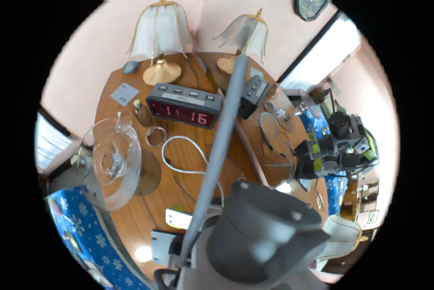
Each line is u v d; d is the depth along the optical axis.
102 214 0.596
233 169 0.325
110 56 0.245
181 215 0.130
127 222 0.190
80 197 0.312
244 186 0.054
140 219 0.207
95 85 0.306
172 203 0.250
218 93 0.441
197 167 0.300
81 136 0.474
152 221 0.217
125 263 0.326
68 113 0.234
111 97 0.283
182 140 0.313
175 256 0.145
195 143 0.316
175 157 0.292
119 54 0.274
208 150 0.324
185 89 0.268
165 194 0.253
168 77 0.336
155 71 0.313
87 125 0.463
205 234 0.061
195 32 0.376
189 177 0.285
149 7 0.079
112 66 0.303
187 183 0.279
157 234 0.200
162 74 0.323
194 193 0.275
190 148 0.312
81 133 0.455
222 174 0.312
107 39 0.150
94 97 0.360
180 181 0.276
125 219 0.191
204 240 0.054
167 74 0.332
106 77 0.328
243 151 0.353
